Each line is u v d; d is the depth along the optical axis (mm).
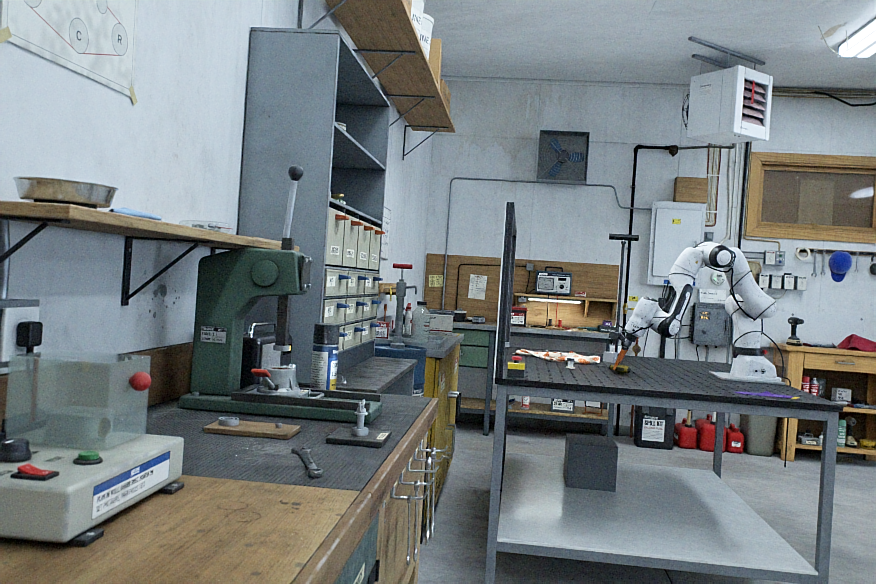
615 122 6704
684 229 6525
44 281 1389
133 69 1641
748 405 2950
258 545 919
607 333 6176
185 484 1155
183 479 1181
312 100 2272
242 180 2293
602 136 6715
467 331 6304
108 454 1025
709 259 3499
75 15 1425
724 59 5892
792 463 6013
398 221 5297
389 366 2863
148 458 1045
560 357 3890
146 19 1691
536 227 6770
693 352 6630
